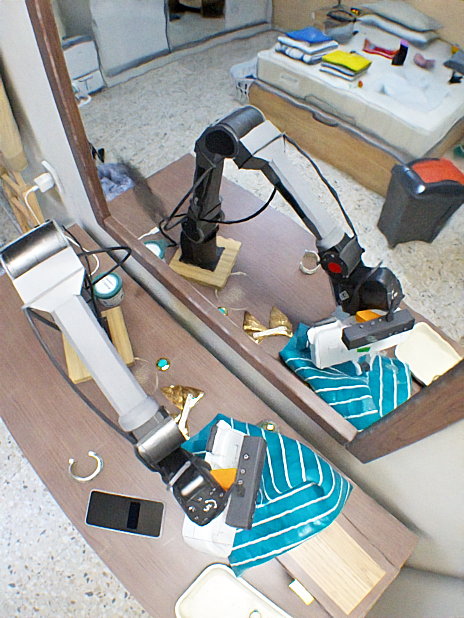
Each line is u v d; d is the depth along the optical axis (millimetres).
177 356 805
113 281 842
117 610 1146
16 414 717
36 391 747
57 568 1212
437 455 419
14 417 713
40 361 785
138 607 1159
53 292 398
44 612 1111
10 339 810
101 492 639
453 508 469
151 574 573
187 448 670
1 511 1307
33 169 1096
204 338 827
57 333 823
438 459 422
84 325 411
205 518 426
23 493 1358
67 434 703
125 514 620
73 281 408
